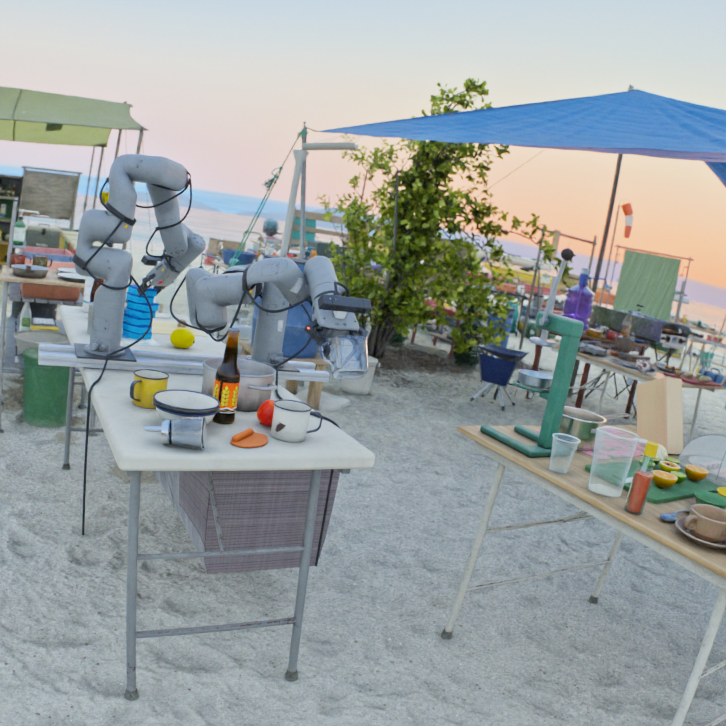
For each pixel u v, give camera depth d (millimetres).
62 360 1850
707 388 4055
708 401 8173
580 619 2367
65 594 1959
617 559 2957
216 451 1422
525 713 1776
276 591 2267
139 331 2361
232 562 1999
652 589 2679
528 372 2002
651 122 4807
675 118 4892
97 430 2914
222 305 1819
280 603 2194
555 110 5277
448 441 4466
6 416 3386
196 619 2001
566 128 4661
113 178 1831
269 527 2024
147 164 1849
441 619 2257
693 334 14287
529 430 2055
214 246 10955
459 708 1772
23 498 2527
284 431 1564
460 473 3859
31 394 3306
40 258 3347
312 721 1629
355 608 2246
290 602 2212
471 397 5940
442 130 4567
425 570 2610
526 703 1825
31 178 10652
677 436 2140
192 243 2227
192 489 2068
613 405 6728
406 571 2578
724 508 1567
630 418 6222
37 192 10770
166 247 2146
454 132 4477
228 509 1939
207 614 2042
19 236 3454
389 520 3043
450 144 5938
